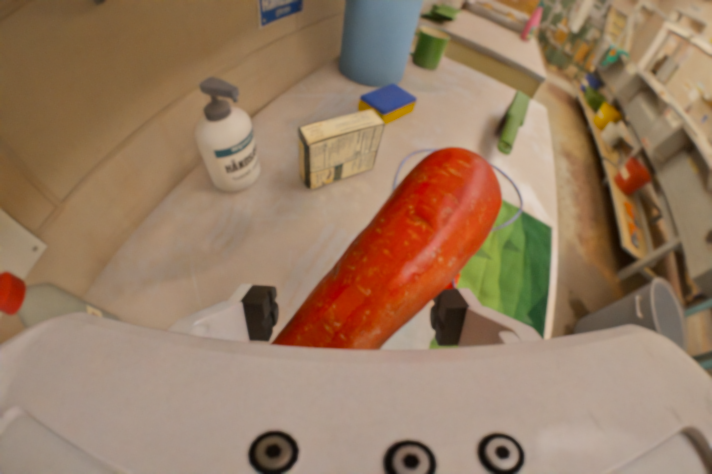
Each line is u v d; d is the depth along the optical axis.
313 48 0.523
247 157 0.323
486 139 0.487
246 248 0.319
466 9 1.158
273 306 0.108
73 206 0.224
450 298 0.095
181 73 0.284
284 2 0.360
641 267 1.228
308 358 0.055
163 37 0.230
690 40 0.989
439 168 0.083
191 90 0.314
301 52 0.494
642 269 1.236
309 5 0.423
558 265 1.440
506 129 0.404
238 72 0.376
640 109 1.502
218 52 0.318
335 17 0.522
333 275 0.092
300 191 0.370
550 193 0.436
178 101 0.304
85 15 0.136
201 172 0.372
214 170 0.320
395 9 0.383
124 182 0.284
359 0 0.384
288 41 0.438
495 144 0.483
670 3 2.416
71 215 0.225
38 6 0.090
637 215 1.461
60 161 0.188
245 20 0.322
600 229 1.664
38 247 0.190
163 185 0.352
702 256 0.728
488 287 0.324
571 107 2.778
